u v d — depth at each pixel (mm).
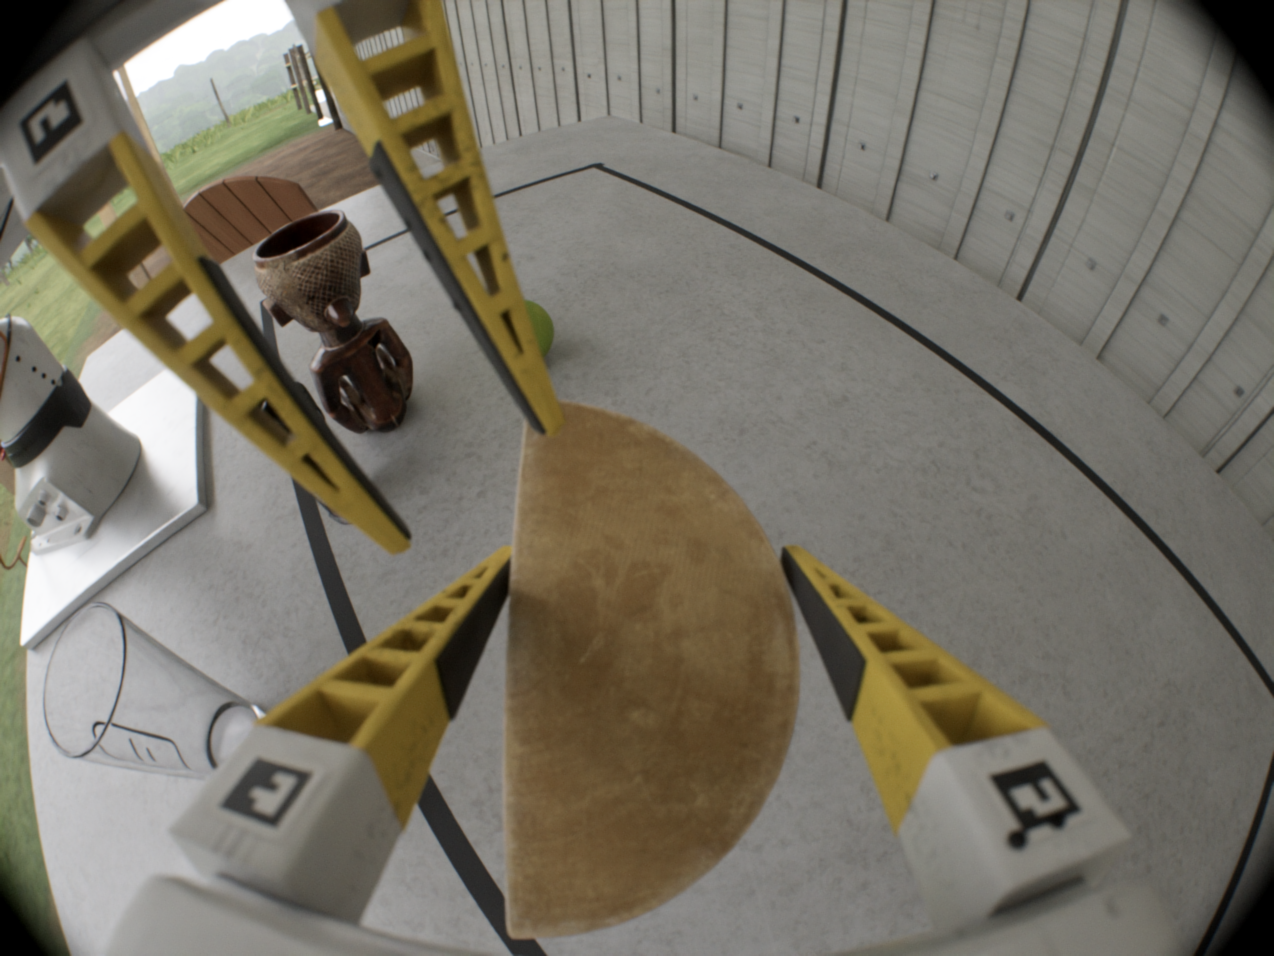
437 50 57
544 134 956
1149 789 214
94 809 218
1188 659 264
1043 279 608
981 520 362
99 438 365
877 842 238
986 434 415
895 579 338
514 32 1276
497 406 450
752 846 245
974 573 336
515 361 86
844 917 213
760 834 249
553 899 86
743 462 403
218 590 346
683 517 126
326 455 73
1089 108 383
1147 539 336
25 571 1135
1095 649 287
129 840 212
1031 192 544
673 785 98
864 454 404
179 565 360
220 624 328
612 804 96
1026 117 475
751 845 245
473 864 241
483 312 79
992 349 489
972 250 691
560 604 114
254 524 384
